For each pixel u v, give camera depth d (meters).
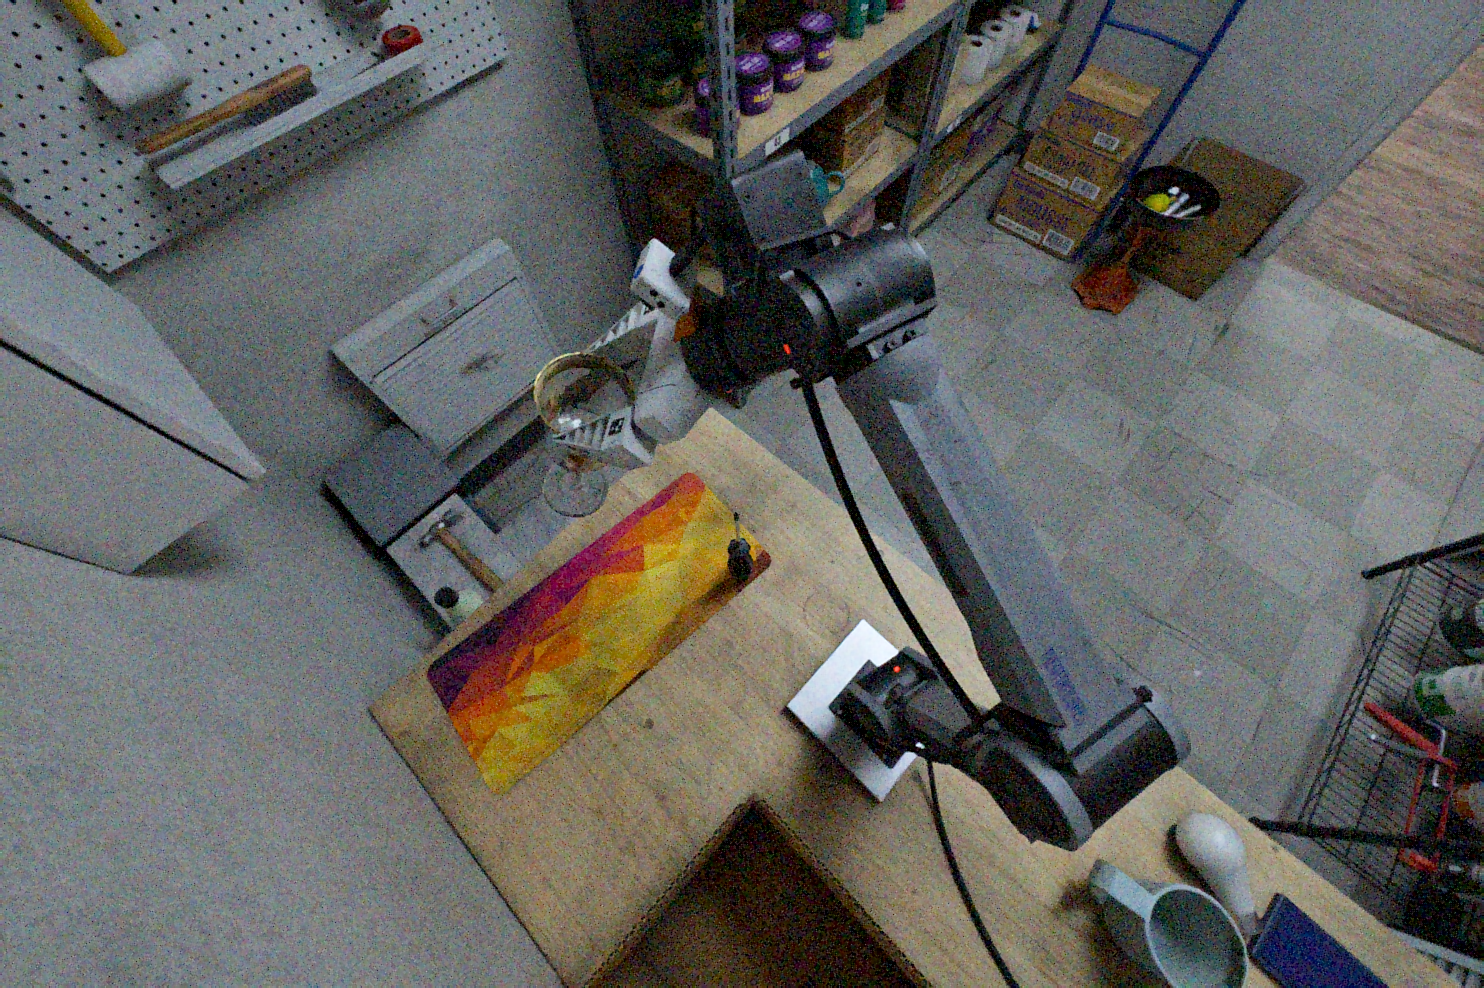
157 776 0.402
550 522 1.548
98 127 0.790
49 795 0.333
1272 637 1.593
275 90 0.854
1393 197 2.367
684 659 0.742
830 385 2.028
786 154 0.305
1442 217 2.306
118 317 0.606
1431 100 2.649
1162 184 1.891
